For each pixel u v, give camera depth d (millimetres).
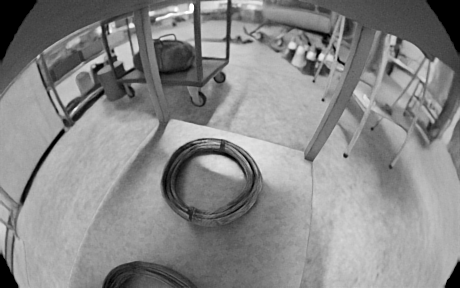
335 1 107
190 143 533
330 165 841
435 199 570
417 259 314
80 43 6032
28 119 432
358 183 760
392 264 394
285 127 1030
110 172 743
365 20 119
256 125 1025
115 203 407
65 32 92
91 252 286
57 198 564
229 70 1633
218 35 3510
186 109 1115
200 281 301
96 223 351
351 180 774
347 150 857
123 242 335
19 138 350
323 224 620
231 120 1046
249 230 393
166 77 1039
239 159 507
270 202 447
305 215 419
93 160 785
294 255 346
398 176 791
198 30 641
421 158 965
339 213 649
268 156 555
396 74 5191
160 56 946
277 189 474
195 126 640
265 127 1017
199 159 535
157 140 585
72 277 198
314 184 758
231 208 398
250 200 409
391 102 1923
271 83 1464
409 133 616
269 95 1295
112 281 236
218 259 341
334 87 1645
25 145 440
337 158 879
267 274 317
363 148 959
